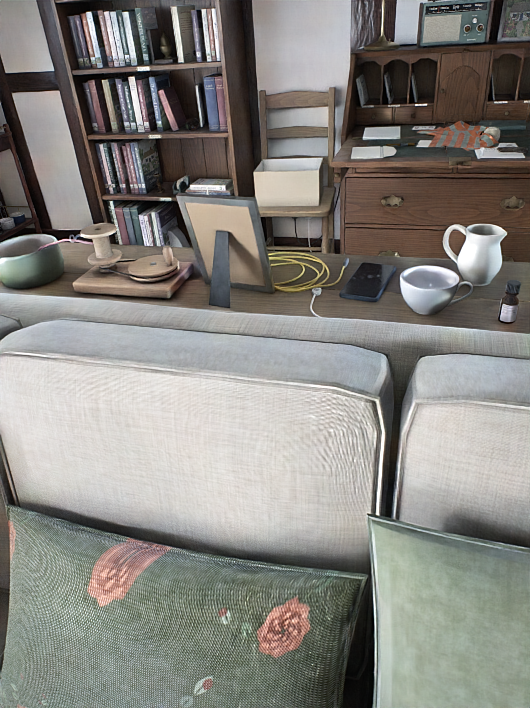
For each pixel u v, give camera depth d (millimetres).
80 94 2666
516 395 533
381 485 601
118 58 2563
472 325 873
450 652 502
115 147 2785
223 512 662
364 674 772
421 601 519
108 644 638
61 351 672
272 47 2562
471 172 2145
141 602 633
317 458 595
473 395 537
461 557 517
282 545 658
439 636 508
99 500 721
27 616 695
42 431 698
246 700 601
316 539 643
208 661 607
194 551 683
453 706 502
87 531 713
